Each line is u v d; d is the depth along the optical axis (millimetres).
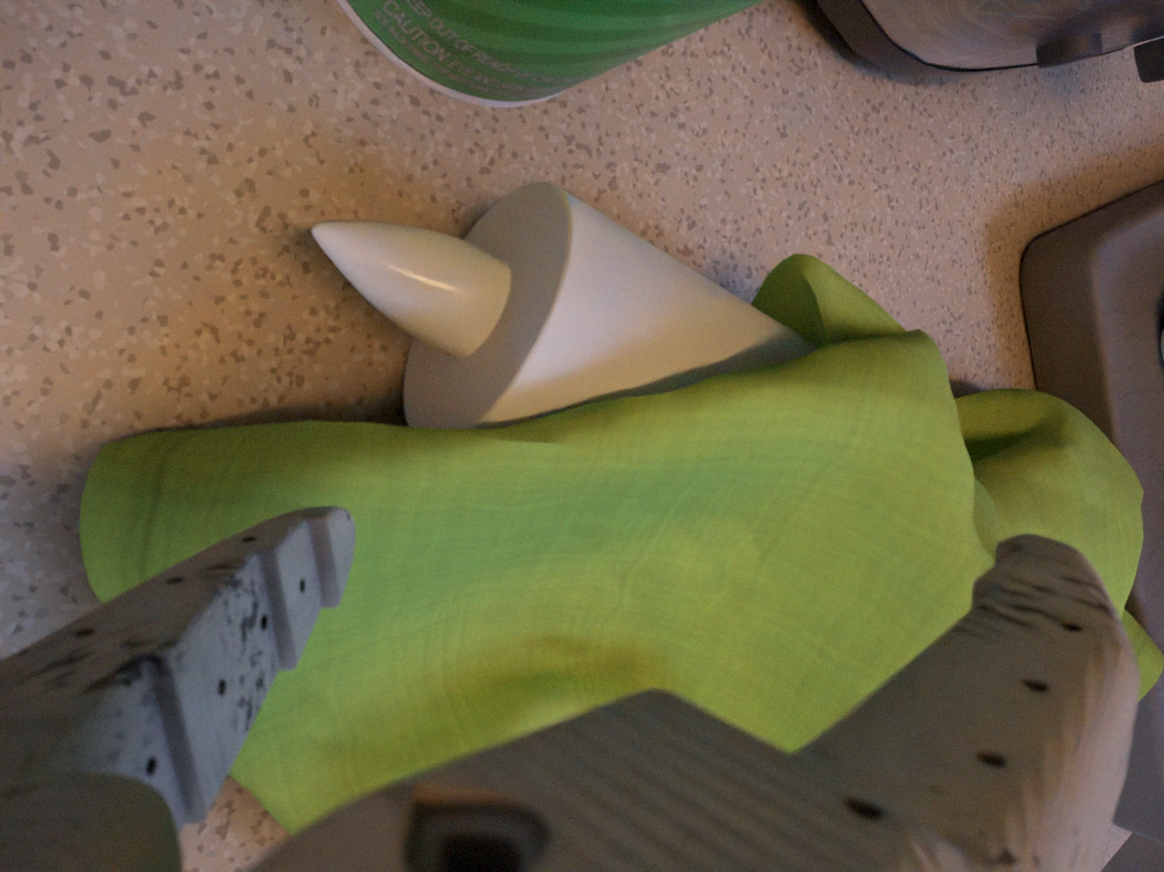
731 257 202
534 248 134
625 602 157
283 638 96
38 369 128
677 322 136
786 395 126
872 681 152
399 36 148
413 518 126
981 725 60
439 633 151
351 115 152
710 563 150
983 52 205
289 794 139
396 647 147
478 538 133
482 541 134
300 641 99
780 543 148
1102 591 78
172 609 81
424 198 160
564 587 152
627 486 130
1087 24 190
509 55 142
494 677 158
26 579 128
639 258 136
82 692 69
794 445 132
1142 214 263
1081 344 256
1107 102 291
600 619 160
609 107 182
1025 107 265
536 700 155
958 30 195
